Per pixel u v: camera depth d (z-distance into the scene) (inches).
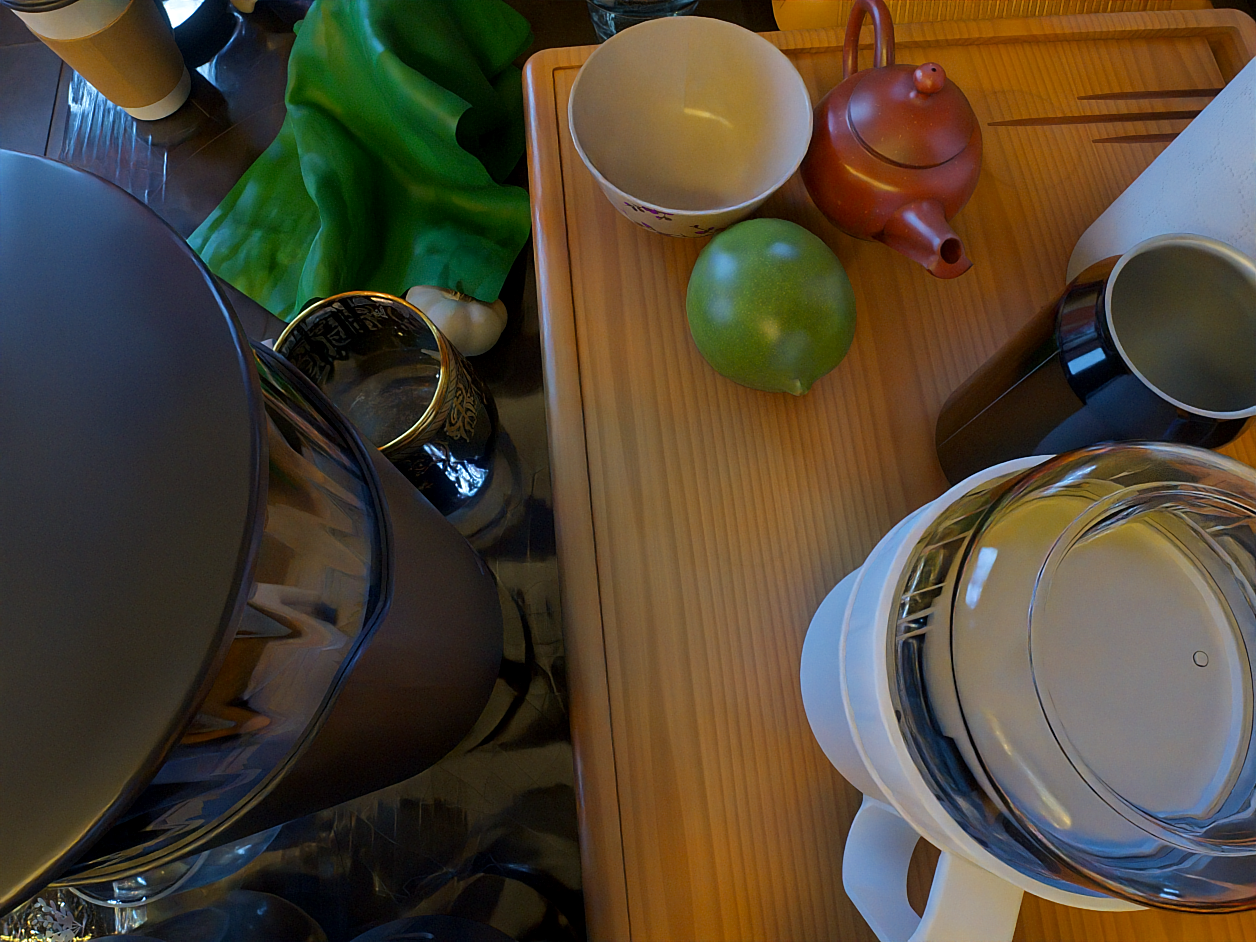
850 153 12.12
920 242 11.85
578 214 13.86
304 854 13.30
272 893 13.13
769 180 12.88
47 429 3.49
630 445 12.66
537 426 15.47
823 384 12.99
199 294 3.68
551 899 13.10
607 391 12.92
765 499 12.43
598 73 12.65
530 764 13.72
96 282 3.70
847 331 11.37
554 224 13.73
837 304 11.09
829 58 14.91
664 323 13.27
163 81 16.66
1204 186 10.14
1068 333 8.78
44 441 3.48
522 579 14.63
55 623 3.25
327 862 13.27
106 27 14.77
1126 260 8.44
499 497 15.07
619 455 12.61
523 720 13.92
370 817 13.47
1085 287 8.84
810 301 10.91
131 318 3.65
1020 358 9.75
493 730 13.88
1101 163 14.32
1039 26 14.98
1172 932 10.69
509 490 15.11
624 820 11.08
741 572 12.10
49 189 3.85
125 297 3.68
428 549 6.82
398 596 5.72
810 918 10.74
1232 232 9.86
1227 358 9.50
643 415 12.80
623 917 10.67
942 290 13.51
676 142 13.91
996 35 14.93
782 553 12.19
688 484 12.48
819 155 12.50
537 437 15.41
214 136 17.47
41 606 3.27
